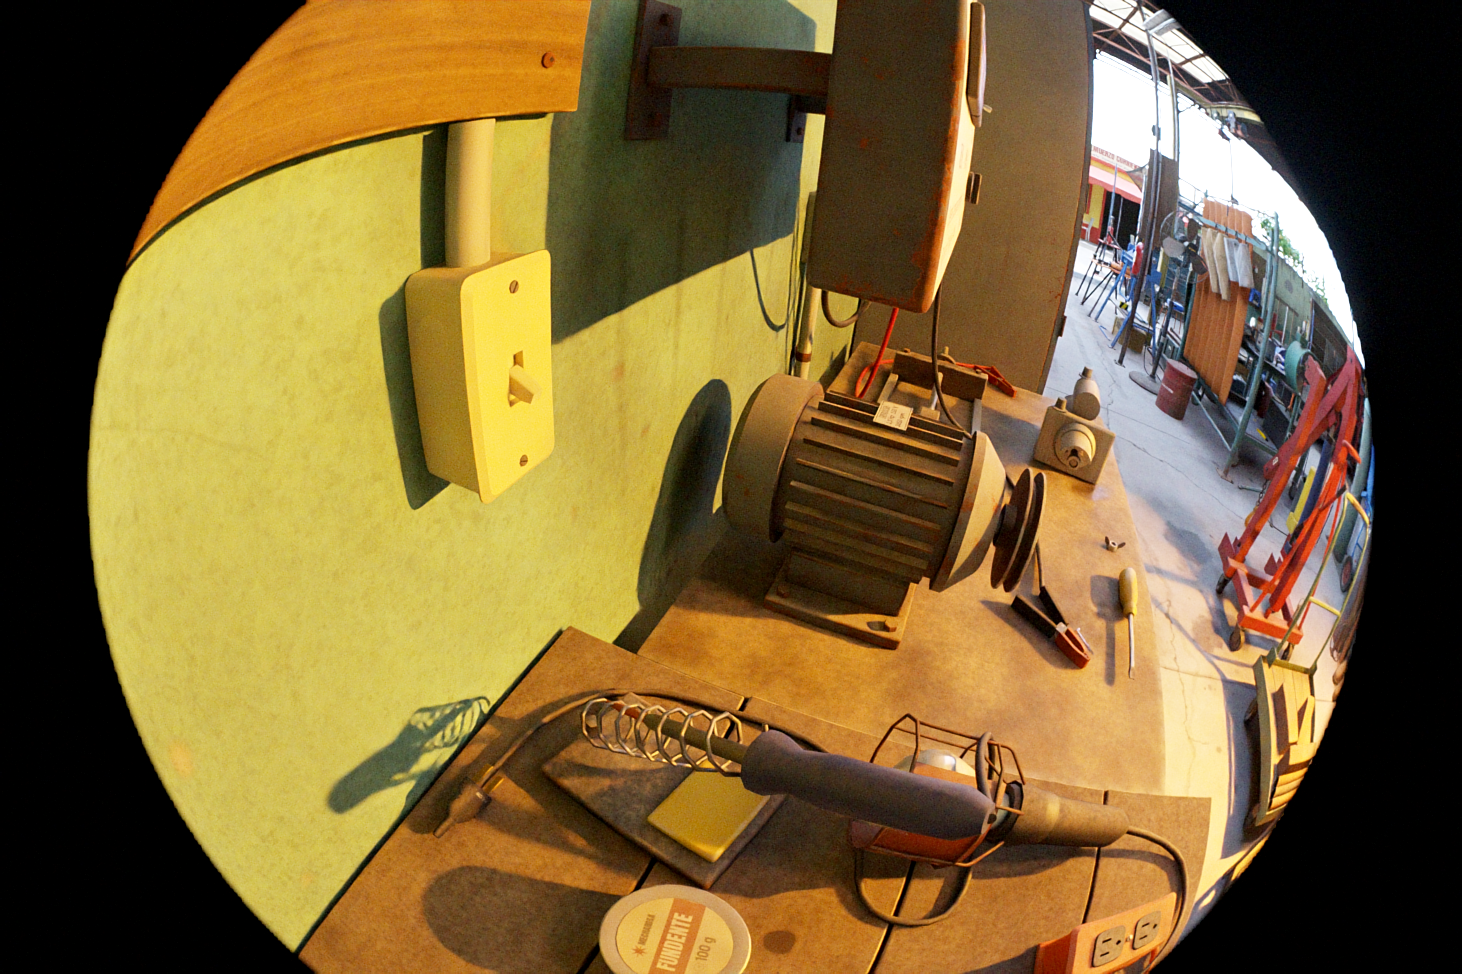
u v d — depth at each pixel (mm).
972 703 516
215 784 140
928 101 244
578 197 320
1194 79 3910
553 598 437
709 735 268
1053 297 1105
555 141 279
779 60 283
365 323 211
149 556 116
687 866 293
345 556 234
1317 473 1274
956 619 611
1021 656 567
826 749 379
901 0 214
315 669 221
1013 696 522
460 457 260
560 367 365
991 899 276
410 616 288
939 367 1073
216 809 133
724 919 245
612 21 267
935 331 751
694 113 401
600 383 417
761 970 243
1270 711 1085
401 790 295
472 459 256
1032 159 973
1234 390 3910
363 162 173
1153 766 427
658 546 610
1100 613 624
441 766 336
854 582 586
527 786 335
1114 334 5078
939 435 531
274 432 179
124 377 88
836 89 258
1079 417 850
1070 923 243
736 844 308
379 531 254
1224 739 1227
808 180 714
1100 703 507
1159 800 317
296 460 194
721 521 792
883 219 288
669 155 394
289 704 203
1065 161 940
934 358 783
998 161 1009
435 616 310
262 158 111
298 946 146
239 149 97
